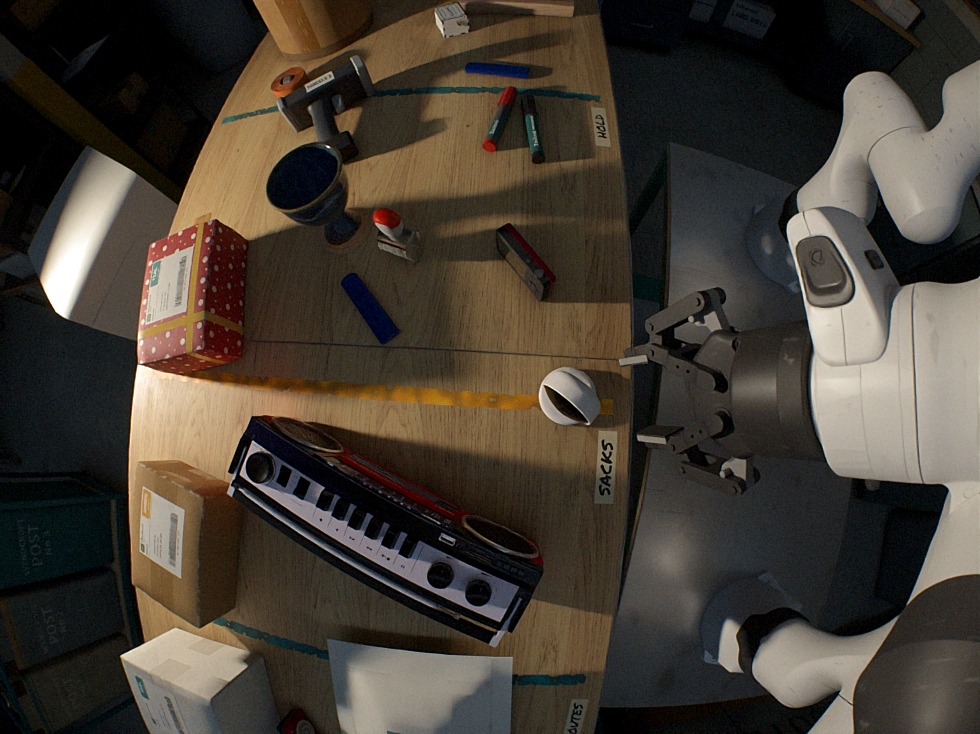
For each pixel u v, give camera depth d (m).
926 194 0.224
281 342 0.490
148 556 0.357
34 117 0.517
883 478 0.109
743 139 1.493
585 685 0.406
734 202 0.610
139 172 1.147
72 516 0.935
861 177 0.344
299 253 0.510
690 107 1.525
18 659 0.397
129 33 0.775
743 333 0.193
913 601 0.072
